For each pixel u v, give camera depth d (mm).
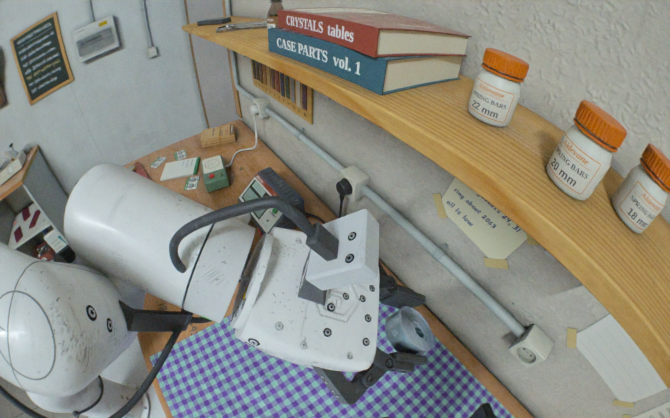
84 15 898
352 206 708
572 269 120
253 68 827
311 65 275
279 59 298
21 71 756
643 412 151
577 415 291
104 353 97
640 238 119
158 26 1316
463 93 251
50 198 1221
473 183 164
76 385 72
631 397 183
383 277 243
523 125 214
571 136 130
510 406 419
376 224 146
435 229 488
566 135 135
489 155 167
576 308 280
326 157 666
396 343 227
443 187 431
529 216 136
